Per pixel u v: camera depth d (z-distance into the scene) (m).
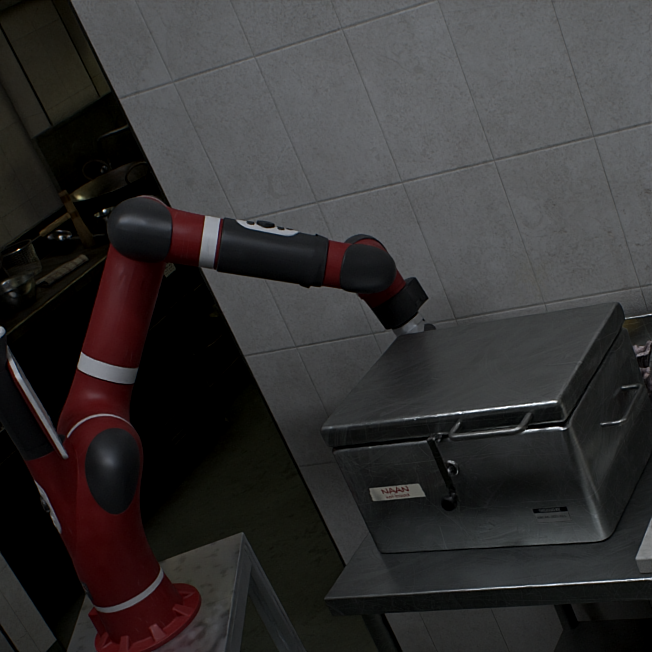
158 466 4.698
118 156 5.749
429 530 2.083
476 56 2.233
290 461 4.732
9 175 5.426
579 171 2.292
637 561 1.840
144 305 2.311
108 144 5.699
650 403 2.140
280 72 2.385
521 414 1.870
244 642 3.760
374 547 2.191
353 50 2.307
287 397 2.852
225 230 2.133
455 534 2.066
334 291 2.636
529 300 2.486
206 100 2.476
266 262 2.155
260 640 3.738
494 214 2.402
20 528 4.099
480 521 2.027
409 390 2.046
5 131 5.429
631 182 2.269
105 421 2.215
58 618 4.308
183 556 2.525
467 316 2.558
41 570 4.160
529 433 1.886
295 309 2.699
